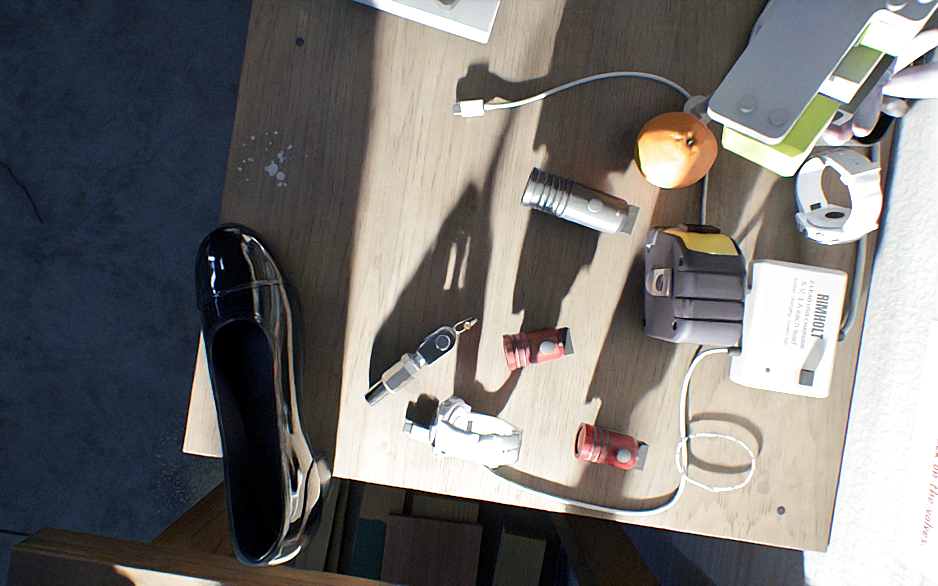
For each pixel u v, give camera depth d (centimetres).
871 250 44.2
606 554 70.8
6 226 134.2
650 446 44.2
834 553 43.7
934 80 24.9
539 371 44.2
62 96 134.2
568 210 40.9
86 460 134.2
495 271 44.2
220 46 134.2
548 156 44.2
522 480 44.2
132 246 134.2
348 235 44.2
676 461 44.2
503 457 38.3
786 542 44.2
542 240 44.2
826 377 41.2
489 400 44.2
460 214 44.2
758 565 53.1
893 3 17.2
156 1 134.2
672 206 44.2
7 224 134.2
